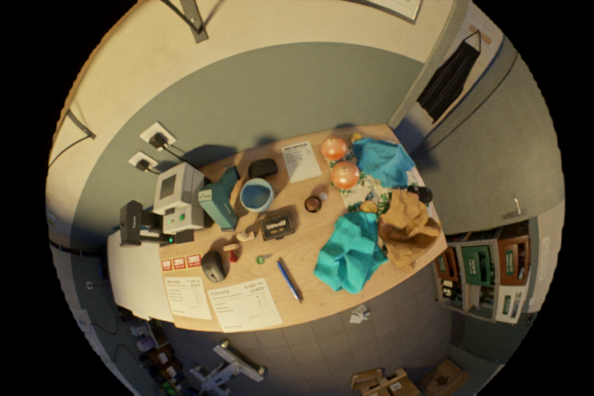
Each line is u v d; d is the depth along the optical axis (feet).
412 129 3.913
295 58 0.655
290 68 0.723
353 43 0.576
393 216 1.018
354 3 0.270
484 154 1.429
